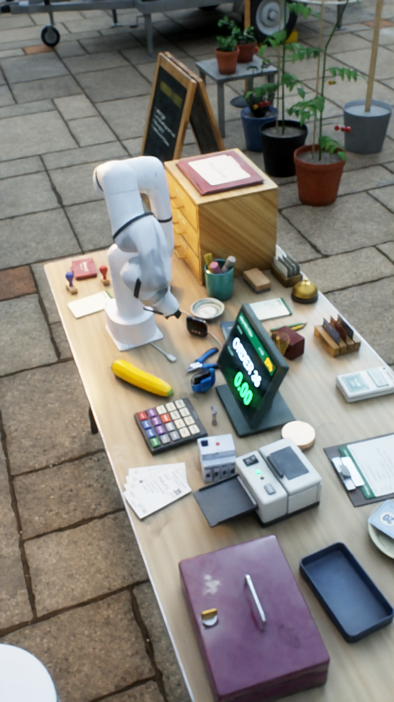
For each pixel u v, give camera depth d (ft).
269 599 3.688
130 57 21.549
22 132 16.796
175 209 6.789
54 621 6.571
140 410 5.270
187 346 5.872
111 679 6.109
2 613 6.657
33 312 10.665
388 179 13.869
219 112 15.513
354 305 10.461
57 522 7.481
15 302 10.906
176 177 6.480
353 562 4.089
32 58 21.943
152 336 5.956
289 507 4.337
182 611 3.940
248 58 15.764
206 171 6.445
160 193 5.238
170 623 3.885
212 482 4.680
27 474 8.050
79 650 6.333
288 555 4.203
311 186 12.752
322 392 5.346
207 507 4.313
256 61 15.873
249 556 3.903
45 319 10.514
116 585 6.848
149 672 6.145
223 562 3.879
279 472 4.315
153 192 5.239
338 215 12.753
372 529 4.265
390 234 12.120
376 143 14.755
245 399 4.883
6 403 9.039
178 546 4.287
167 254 4.915
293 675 3.394
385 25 23.320
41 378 9.411
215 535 4.340
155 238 4.814
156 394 5.356
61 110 17.933
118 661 6.236
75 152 15.658
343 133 15.888
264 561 3.873
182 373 5.595
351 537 4.287
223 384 5.413
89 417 8.343
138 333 5.821
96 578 6.919
